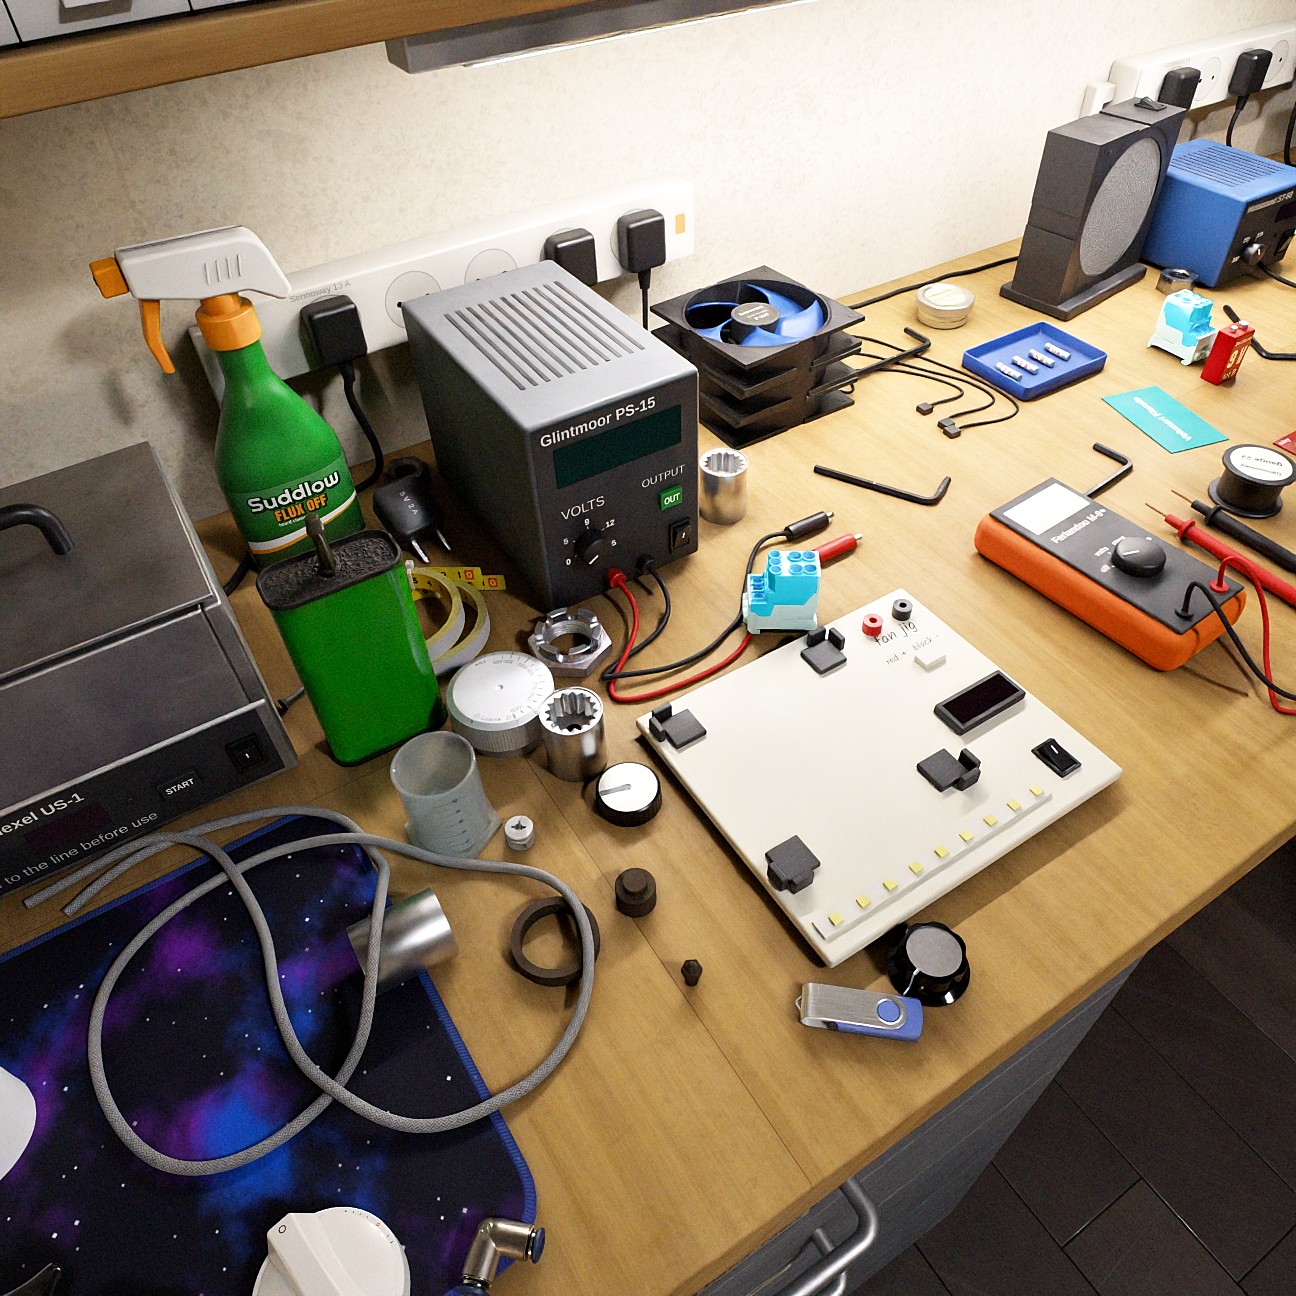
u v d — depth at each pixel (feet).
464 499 2.244
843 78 2.526
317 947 1.495
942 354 2.726
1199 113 3.400
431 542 2.211
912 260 3.082
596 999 1.429
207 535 2.264
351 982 1.452
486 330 1.936
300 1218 1.152
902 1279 3.510
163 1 1.219
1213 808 1.620
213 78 1.786
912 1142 1.765
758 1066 1.350
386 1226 1.179
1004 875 1.548
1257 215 2.807
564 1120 1.308
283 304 2.000
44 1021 1.422
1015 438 2.418
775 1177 1.247
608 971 1.459
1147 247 3.056
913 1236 3.100
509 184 2.224
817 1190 1.267
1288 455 2.328
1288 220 2.920
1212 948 4.371
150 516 1.575
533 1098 1.330
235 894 1.567
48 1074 1.366
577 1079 1.347
